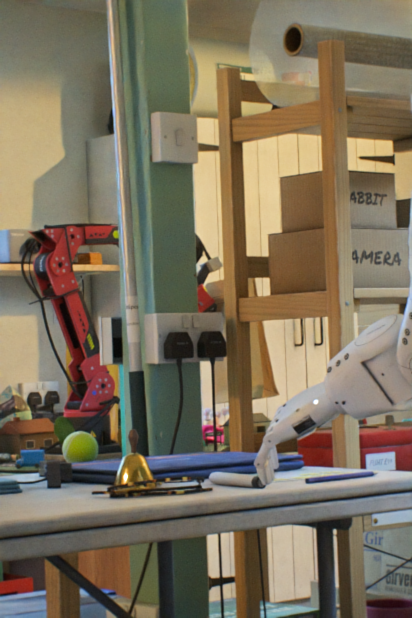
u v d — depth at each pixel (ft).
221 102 9.296
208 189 17.547
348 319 8.553
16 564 17.857
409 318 5.846
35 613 17.156
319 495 6.862
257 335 10.787
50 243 10.567
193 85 17.835
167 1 9.179
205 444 10.583
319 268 8.866
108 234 10.596
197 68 17.809
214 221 17.579
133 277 8.961
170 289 9.094
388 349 6.026
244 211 9.285
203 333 9.039
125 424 9.243
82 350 10.655
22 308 18.426
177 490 6.928
